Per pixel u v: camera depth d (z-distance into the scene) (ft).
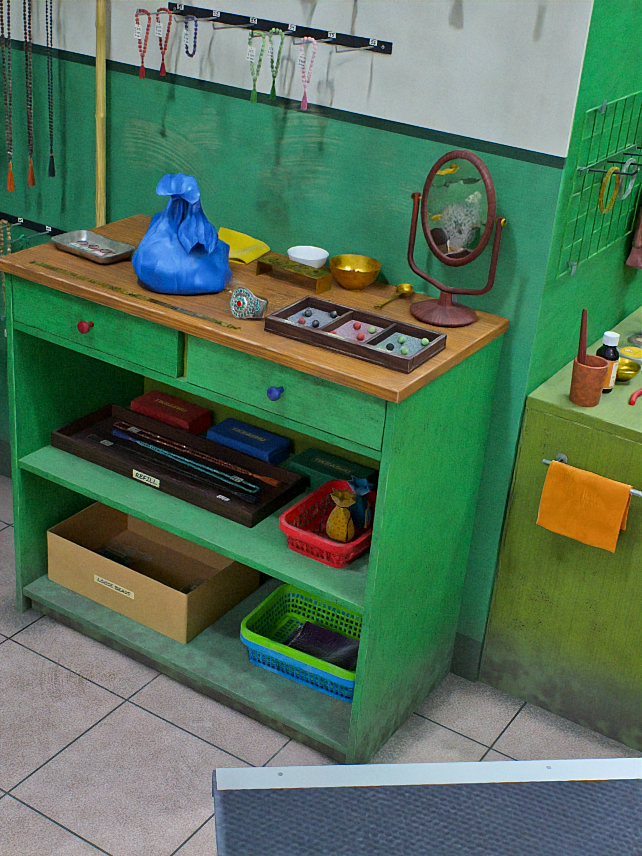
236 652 8.491
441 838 5.608
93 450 8.486
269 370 6.982
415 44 7.328
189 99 8.372
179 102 8.427
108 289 7.490
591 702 8.321
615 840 5.686
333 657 8.319
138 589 8.581
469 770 6.032
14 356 8.143
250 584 9.078
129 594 8.651
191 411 9.064
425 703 8.519
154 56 8.409
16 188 9.572
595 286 8.348
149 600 8.557
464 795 5.874
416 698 8.382
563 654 8.310
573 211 7.483
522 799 5.880
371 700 7.637
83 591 8.923
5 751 7.750
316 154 7.970
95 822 7.272
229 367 7.139
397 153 7.646
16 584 8.979
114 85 8.687
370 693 7.584
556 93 6.961
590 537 7.644
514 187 7.298
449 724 8.338
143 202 8.913
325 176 7.991
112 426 9.025
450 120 7.374
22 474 8.582
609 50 7.157
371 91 7.596
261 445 8.664
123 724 8.069
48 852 7.035
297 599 8.802
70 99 8.955
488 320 7.546
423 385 6.744
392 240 7.881
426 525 7.525
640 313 9.339
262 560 7.593
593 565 7.941
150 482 8.282
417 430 6.936
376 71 7.530
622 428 7.494
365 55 7.533
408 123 7.533
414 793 5.858
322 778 5.897
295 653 8.059
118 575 8.647
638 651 7.979
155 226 7.476
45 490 8.856
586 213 7.572
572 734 8.350
